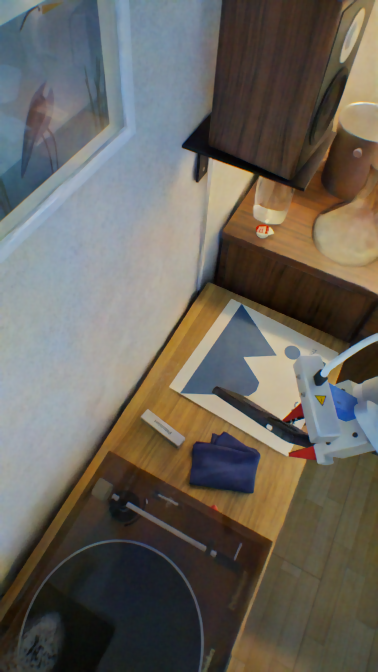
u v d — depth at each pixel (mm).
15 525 755
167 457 956
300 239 1110
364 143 1042
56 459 801
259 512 901
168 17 519
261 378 1063
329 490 1628
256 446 977
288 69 544
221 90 617
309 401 444
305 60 525
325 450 523
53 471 812
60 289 561
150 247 780
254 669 1329
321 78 533
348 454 537
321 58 513
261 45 541
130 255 716
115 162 551
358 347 424
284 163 644
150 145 616
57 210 484
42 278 514
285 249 1089
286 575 1470
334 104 648
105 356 806
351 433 506
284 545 1520
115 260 673
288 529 1549
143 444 969
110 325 765
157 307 967
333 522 1568
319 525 1560
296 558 1500
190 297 1198
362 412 451
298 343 1122
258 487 929
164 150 663
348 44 543
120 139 506
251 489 909
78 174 462
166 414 1010
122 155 559
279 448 971
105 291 687
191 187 839
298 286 1170
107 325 753
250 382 1056
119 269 700
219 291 1210
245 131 643
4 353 508
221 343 1112
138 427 990
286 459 964
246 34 542
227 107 631
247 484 910
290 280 1167
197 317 1160
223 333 1129
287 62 538
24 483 715
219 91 620
